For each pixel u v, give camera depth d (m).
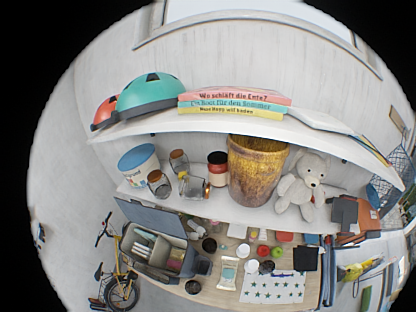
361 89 0.145
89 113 0.390
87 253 0.597
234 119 0.177
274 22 0.095
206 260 0.623
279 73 0.250
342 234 0.315
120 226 1.187
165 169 0.575
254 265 0.548
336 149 0.150
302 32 0.094
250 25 0.126
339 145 0.149
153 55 0.216
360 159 0.140
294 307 0.409
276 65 0.231
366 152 0.159
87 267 0.530
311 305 0.390
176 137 0.515
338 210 0.358
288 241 0.631
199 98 0.180
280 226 0.387
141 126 0.196
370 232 0.316
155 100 0.207
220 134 0.471
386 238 0.999
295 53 0.175
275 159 0.264
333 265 0.613
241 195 0.381
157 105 0.218
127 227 0.491
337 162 0.413
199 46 0.209
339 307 0.629
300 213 0.415
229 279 0.535
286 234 0.661
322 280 0.574
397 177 0.117
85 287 0.359
